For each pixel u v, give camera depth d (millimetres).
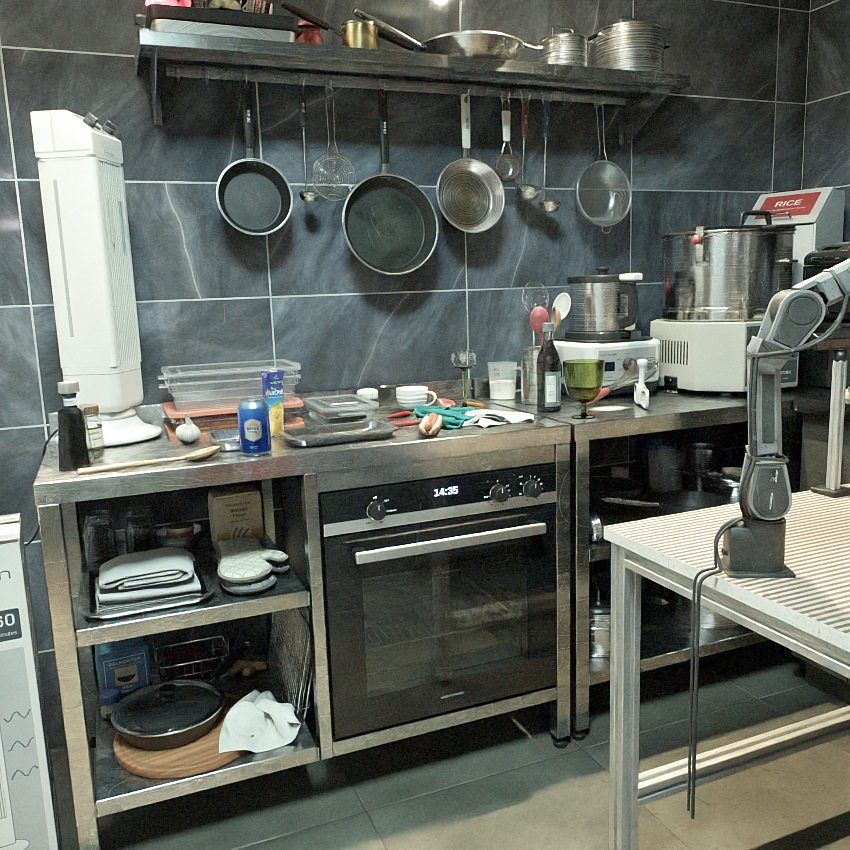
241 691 2081
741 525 1231
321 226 2229
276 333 2226
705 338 2306
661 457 2612
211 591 1711
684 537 1418
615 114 2529
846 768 1961
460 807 1864
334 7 2154
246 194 2073
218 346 2171
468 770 2006
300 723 1855
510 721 2224
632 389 2375
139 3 1976
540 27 2389
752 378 1168
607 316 2336
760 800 1852
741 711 2235
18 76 1902
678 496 2374
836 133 2705
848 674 1032
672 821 1791
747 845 1707
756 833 1743
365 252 2200
